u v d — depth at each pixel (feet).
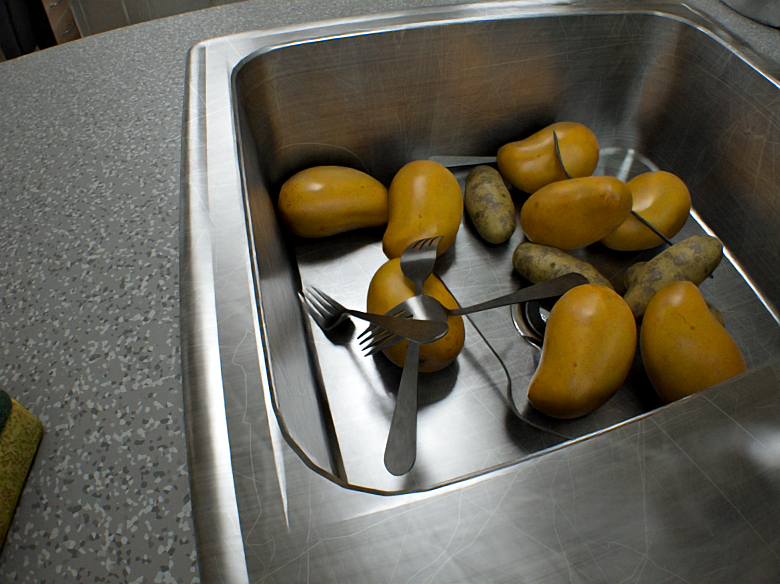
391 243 1.443
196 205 0.893
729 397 0.642
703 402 0.640
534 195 1.482
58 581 0.502
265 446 0.617
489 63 1.533
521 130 1.755
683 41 1.545
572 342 1.161
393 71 1.472
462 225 1.661
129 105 1.159
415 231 1.429
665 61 1.628
